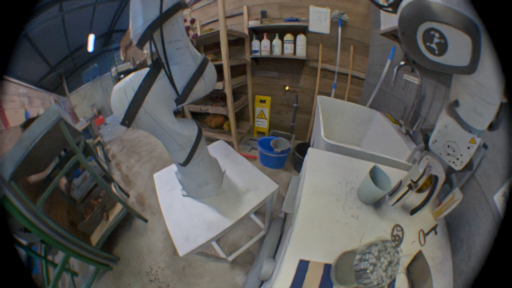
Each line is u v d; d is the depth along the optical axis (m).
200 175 0.332
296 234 0.169
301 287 0.097
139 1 0.061
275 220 0.423
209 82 0.258
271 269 0.155
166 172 0.459
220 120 1.759
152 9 0.085
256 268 0.241
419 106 0.262
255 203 0.361
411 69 0.265
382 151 0.491
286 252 0.148
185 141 0.261
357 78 0.979
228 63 1.006
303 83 1.300
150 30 0.105
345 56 0.911
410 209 0.129
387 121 0.474
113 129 2.744
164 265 0.550
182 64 0.189
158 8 0.090
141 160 1.528
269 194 0.385
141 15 0.082
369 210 0.172
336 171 0.267
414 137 0.310
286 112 1.610
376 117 0.599
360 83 0.991
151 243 0.671
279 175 1.311
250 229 0.877
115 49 4.842
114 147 1.857
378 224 0.142
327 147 0.357
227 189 0.403
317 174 0.266
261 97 1.590
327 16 0.723
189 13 0.699
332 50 0.940
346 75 1.024
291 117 1.621
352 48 0.806
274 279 0.117
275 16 0.927
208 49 1.441
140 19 0.086
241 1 0.890
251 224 0.912
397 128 0.415
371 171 0.195
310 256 0.136
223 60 0.973
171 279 0.471
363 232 0.142
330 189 0.230
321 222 0.179
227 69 1.021
